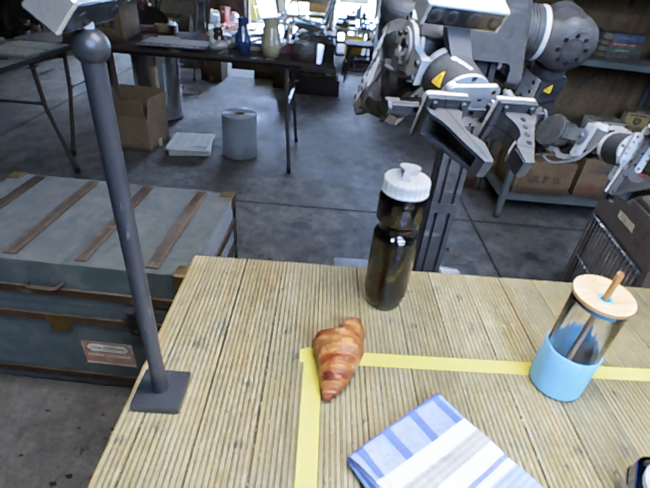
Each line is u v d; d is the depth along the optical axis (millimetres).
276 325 670
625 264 1293
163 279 1147
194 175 2808
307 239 2283
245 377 582
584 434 551
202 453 488
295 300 723
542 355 592
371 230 2418
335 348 578
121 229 400
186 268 1162
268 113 4051
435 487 466
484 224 2594
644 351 691
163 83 3432
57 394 1378
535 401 590
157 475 463
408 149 3564
